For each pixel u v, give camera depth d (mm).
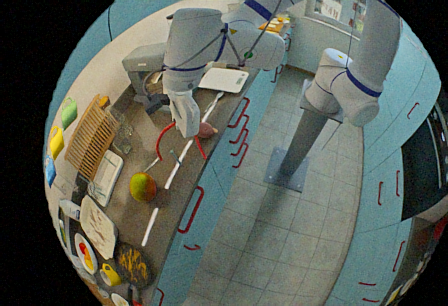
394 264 490
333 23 1401
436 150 383
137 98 742
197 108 351
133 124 709
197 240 913
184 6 708
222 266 1229
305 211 1456
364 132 1720
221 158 891
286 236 1359
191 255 869
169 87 319
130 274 400
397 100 986
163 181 593
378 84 388
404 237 541
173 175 606
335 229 1373
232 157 1117
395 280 352
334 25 1424
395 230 681
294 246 1318
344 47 1599
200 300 1045
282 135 1787
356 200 1491
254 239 1347
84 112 424
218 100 766
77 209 414
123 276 362
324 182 1576
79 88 336
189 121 350
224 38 259
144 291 378
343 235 1341
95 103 509
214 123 708
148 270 401
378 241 825
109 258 382
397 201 791
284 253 1292
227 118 720
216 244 1315
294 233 1370
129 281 362
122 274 368
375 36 244
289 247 1315
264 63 328
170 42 238
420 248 386
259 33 281
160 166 619
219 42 261
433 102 387
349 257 1108
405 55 644
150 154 640
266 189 1540
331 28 1433
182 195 575
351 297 684
